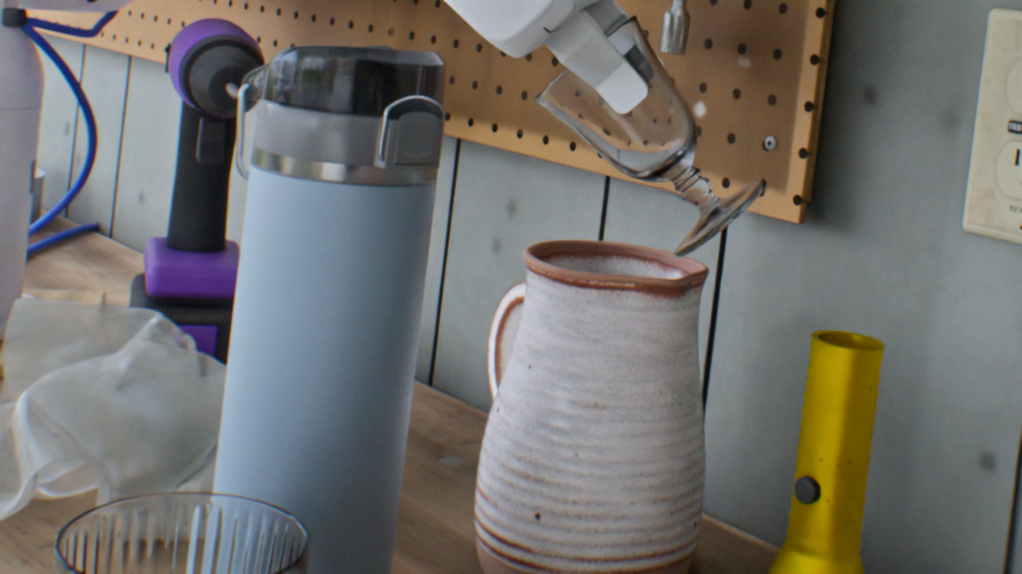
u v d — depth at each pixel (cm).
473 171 96.6
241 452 57.7
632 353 64.4
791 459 76.4
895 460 71.8
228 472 58.2
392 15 100.2
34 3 96.0
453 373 96.7
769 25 76.3
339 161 56.9
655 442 64.4
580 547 63.2
